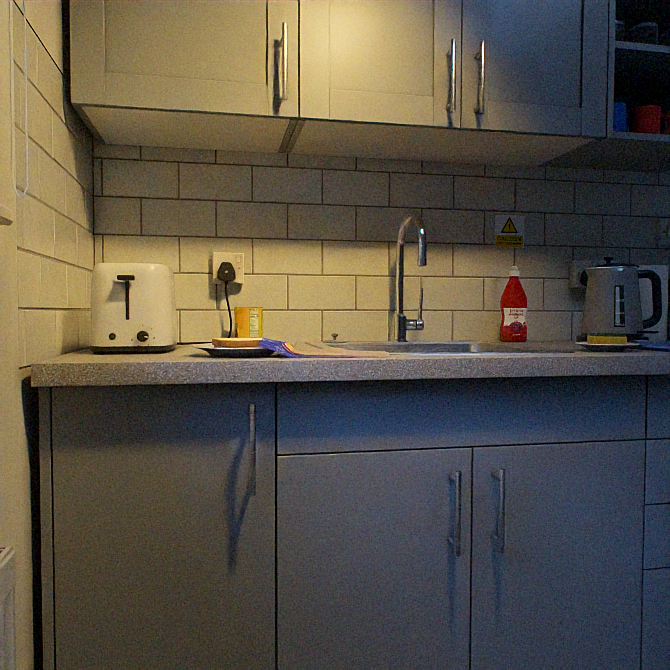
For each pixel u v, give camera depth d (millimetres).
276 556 1168
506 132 1506
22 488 1028
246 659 1148
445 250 1823
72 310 1397
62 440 1070
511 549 1246
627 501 1295
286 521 1153
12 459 979
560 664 1279
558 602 1272
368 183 1769
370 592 1191
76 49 1295
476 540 1230
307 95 1393
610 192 1922
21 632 1019
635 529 1301
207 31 1353
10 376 971
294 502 1155
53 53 1236
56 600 1078
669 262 1973
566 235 1898
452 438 1212
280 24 1375
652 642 1320
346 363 1123
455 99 1419
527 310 1886
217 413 1120
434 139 1564
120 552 1096
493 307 1860
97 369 1039
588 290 1646
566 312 1909
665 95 1860
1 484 929
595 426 1273
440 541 1215
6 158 958
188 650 1127
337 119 1409
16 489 997
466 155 1724
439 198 1813
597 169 1889
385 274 1790
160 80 1330
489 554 1237
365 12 1420
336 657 1183
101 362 1045
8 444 961
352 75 1420
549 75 1516
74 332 1405
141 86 1323
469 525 1226
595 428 1273
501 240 1854
